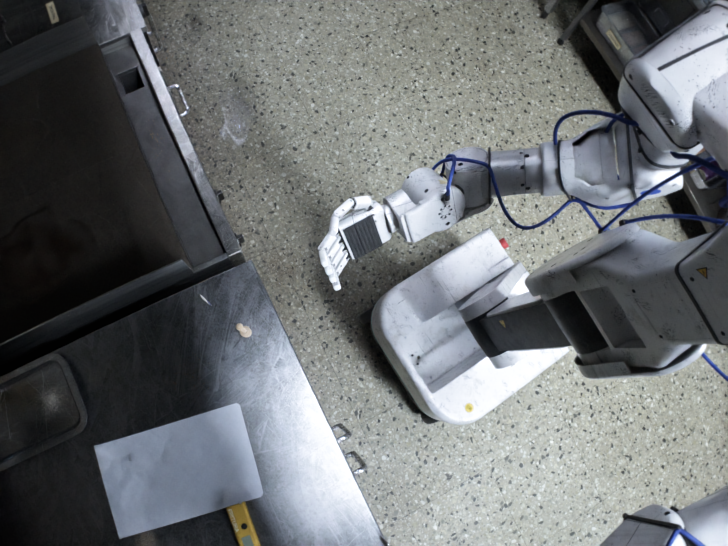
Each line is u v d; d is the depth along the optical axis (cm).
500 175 70.4
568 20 214.9
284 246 179.3
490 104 200.1
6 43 90.8
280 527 77.6
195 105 186.6
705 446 181.5
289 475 79.3
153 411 79.1
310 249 180.1
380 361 174.8
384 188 187.7
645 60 37.2
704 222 180.2
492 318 105.0
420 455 170.0
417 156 191.7
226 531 76.6
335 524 78.5
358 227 73.2
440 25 205.6
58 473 75.5
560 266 67.8
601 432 178.1
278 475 79.1
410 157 191.3
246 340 82.8
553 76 206.8
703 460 180.2
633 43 186.2
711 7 33.7
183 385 80.3
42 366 77.4
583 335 72.5
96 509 75.1
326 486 79.6
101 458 76.6
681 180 56.9
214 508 76.3
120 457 77.0
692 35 33.9
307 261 179.1
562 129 201.7
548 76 206.5
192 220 89.3
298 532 77.7
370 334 176.3
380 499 165.8
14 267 80.9
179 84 187.7
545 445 175.0
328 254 72.9
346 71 196.0
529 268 187.5
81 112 87.6
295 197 183.4
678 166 54.5
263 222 180.3
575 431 177.1
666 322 52.5
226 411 80.1
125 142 87.3
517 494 170.6
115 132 87.5
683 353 60.8
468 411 136.6
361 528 78.8
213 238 89.0
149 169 89.1
